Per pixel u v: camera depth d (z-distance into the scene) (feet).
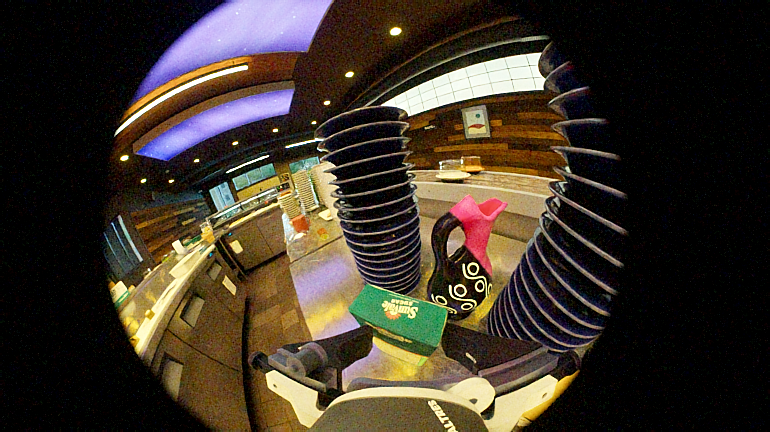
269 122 7.817
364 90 7.479
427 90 5.760
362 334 0.300
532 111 2.261
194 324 1.153
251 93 3.255
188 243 2.813
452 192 1.489
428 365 0.446
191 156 5.039
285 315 3.701
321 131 0.489
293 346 0.194
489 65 2.372
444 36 2.041
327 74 4.757
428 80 5.225
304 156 20.415
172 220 5.438
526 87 1.769
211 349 1.138
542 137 2.473
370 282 0.882
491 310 0.475
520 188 0.924
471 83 3.708
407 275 0.783
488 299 0.646
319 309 0.968
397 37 2.536
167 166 3.480
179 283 1.332
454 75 4.033
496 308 0.432
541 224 0.229
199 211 10.289
